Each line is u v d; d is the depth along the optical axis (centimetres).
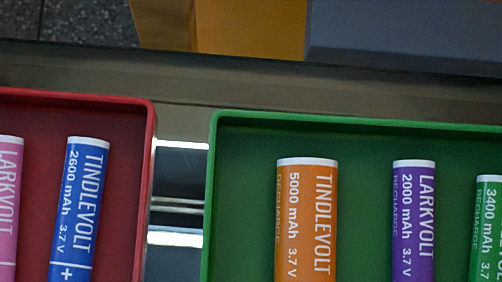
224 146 47.8
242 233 47.2
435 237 47.5
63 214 45.4
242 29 124.1
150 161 45.2
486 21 114.8
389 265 47.2
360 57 117.2
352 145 48.0
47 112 47.7
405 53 114.1
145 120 47.8
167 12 73.2
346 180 47.7
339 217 47.5
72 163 45.7
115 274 46.7
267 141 47.9
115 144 47.6
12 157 45.8
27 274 46.6
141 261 44.6
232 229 47.2
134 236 47.0
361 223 47.4
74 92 45.6
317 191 45.0
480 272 45.7
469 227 47.6
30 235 46.9
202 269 44.5
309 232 44.7
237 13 124.4
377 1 114.7
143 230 44.7
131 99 45.5
